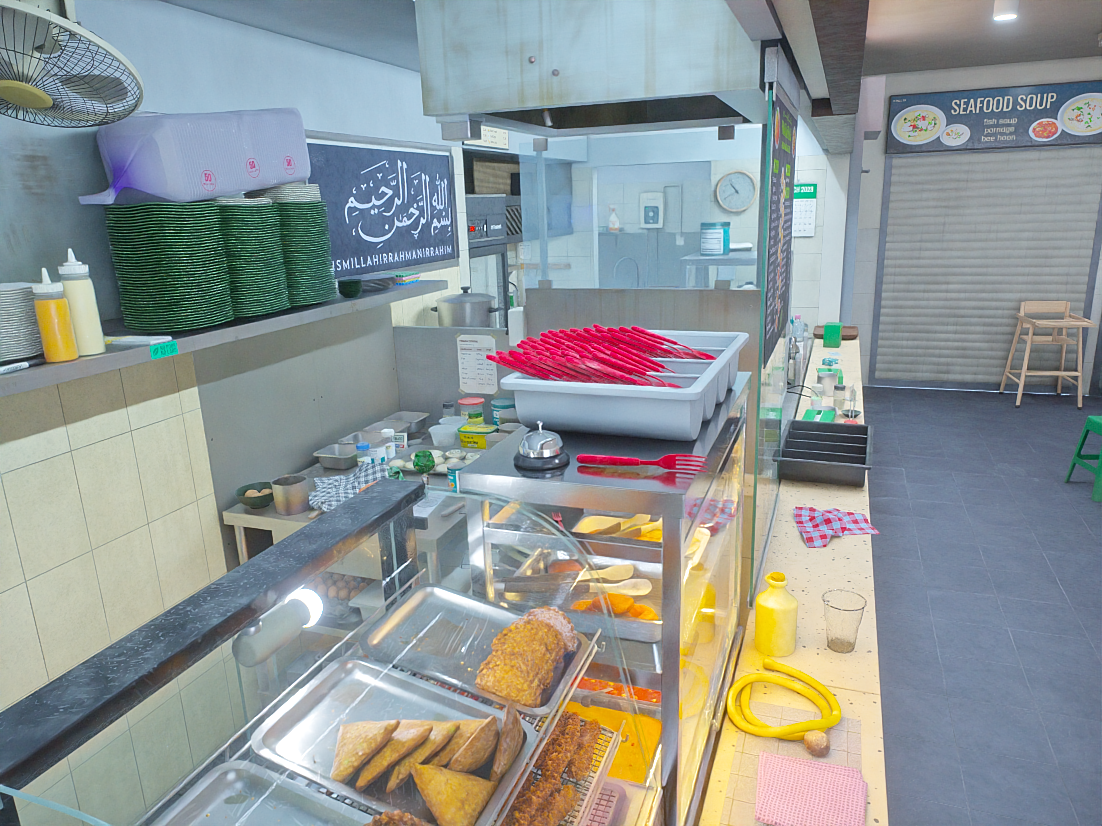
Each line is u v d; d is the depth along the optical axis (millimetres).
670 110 2506
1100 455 4650
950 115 6739
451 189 4134
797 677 1639
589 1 1682
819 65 2025
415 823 692
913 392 7316
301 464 3099
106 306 2258
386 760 805
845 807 1284
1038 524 4376
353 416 3414
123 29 2230
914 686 2990
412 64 3525
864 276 7379
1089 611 3469
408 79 3662
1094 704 2849
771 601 1710
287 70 2881
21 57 1692
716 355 1496
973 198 6900
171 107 2403
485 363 3546
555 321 2780
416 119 3751
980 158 6799
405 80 3638
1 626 2006
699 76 1645
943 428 6188
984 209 6890
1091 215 6629
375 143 3443
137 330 2146
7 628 2021
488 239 4648
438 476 2958
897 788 2483
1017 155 6699
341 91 3191
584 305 2727
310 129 3024
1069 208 6669
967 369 7275
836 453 2770
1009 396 7058
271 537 2959
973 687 2971
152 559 2443
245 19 2597
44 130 2053
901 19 4715
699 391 1145
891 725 2776
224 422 2694
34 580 2082
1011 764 2569
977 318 7138
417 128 3764
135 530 2376
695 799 1346
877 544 4201
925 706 2872
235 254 2319
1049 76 6484
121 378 2297
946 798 2435
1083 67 6390
